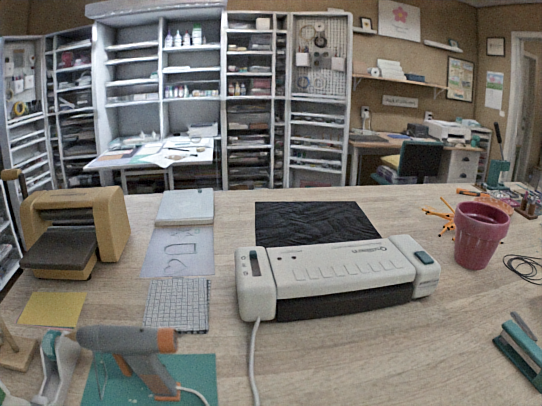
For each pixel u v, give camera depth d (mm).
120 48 2327
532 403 277
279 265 543
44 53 1957
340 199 1024
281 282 497
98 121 2273
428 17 2843
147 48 2594
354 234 796
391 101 3134
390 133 3187
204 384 381
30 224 584
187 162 1965
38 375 336
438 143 2340
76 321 463
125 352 305
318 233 801
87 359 392
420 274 520
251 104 2764
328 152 2596
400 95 3140
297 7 2678
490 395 319
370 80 3040
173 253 701
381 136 2983
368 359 426
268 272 520
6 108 1761
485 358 388
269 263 562
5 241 1847
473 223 582
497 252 691
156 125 2876
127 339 304
